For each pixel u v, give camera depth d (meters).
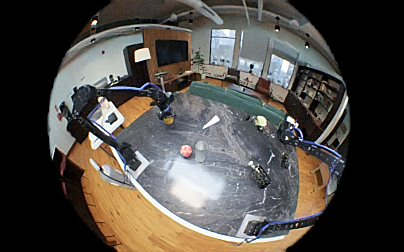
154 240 0.313
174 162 0.540
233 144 0.648
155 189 0.397
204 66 3.975
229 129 0.760
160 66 2.006
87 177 0.550
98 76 1.325
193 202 0.365
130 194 0.751
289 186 0.324
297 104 1.659
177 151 0.600
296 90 2.054
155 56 1.760
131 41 1.677
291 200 0.231
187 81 3.031
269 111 0.897
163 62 2.012
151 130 0.729
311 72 0.766
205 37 2.912
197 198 0.383
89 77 0.985
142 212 0.608
